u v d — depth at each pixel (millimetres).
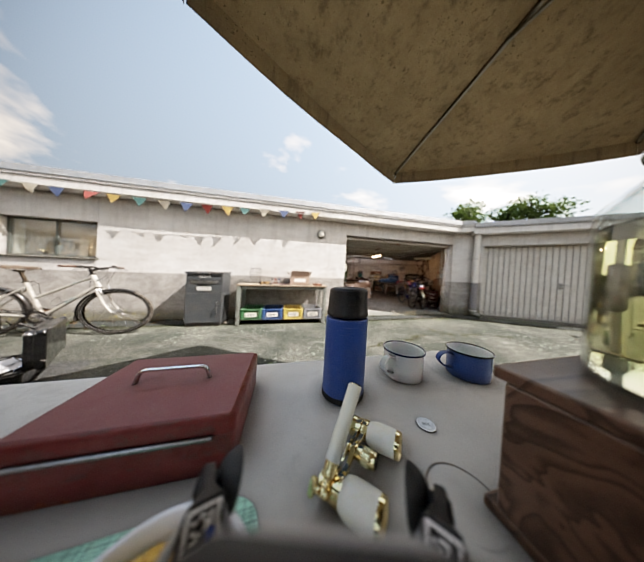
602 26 612
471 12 584
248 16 545
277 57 638
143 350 1603
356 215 3047
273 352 1652
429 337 2223
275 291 2970
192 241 2673
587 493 112
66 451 155
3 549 131
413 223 3312
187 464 177
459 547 86
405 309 4134
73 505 156
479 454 214
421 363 354
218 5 521
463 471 194
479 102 857
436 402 302
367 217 3095
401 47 646
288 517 153
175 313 2645
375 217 3130
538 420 135
